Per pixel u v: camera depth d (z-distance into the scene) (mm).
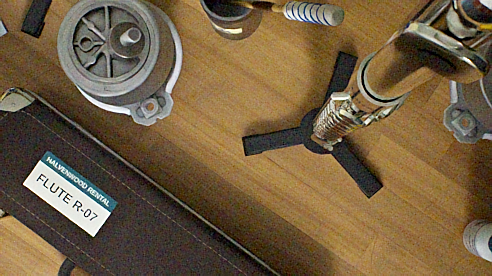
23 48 829
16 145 769
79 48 699
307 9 567
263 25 816
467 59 175
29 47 829
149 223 760
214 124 817
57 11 828
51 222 765
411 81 251
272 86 814
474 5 149
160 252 759
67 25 702
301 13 574
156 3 823
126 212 762
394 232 804
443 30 177
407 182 805
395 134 806
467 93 718
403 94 306
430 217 803
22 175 768
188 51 820
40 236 768
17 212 767
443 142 804
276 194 811
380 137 807
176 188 817
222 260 756
